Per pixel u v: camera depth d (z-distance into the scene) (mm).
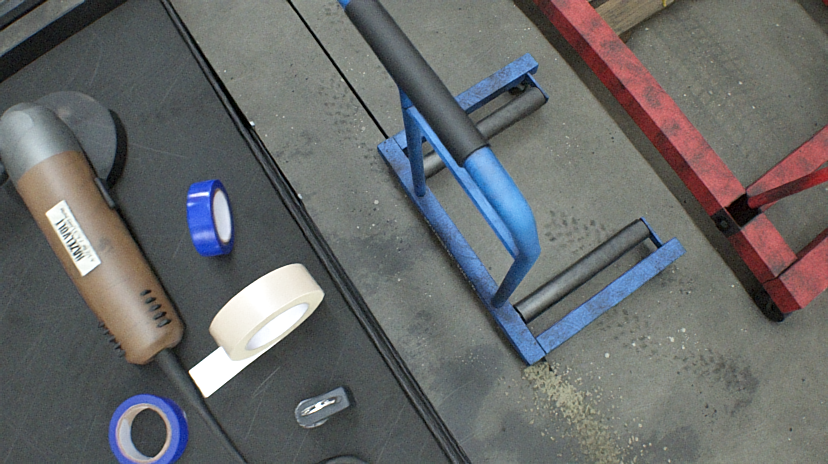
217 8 1626
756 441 1272
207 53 1589
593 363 1338
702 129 1474
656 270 1262
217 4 1629
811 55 1519
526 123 1496
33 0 622
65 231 469
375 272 1414
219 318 447
